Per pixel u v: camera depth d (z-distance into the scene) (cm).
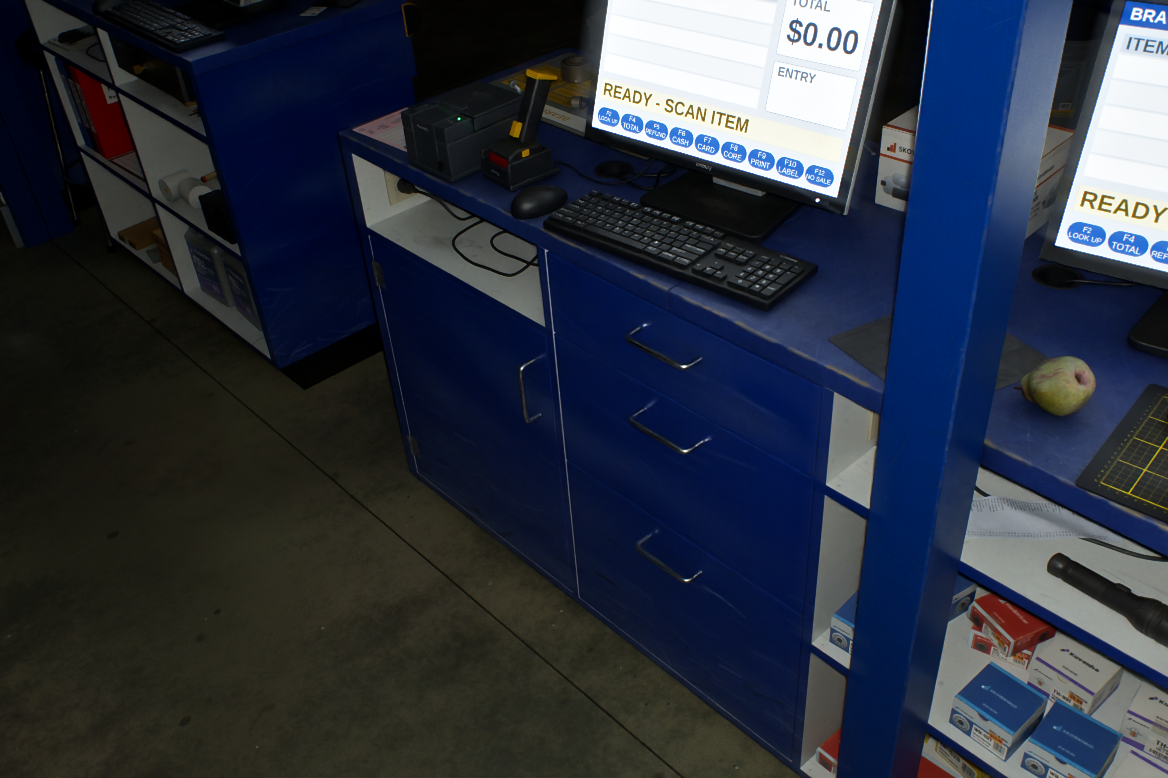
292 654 240.5
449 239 221.0
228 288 333.7
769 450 160.9
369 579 257.4
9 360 344.5
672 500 186.9
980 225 105.3
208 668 238.8
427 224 226.9
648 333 170.3
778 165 164.0
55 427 314.2
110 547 272.0
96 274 386.3
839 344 147.4
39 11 337.7
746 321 153.5
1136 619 128.8
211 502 283.3
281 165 285.5
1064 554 141.4
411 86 303.2
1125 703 162.6
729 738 216.0
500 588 252.4
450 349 224.3
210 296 344.0
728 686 201.3
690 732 217.7
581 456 203.6
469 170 197.0
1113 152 137.2
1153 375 137.7
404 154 207.1
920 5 561.8
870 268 162.9
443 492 261.8
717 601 190.8
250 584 258.6
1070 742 150.9
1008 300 116.0
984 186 103.1
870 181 185.7
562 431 204.9
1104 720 160.5
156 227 378.6
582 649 236.4
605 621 227.2
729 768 210.6
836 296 157.3
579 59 232.8
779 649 182.9
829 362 144.4
